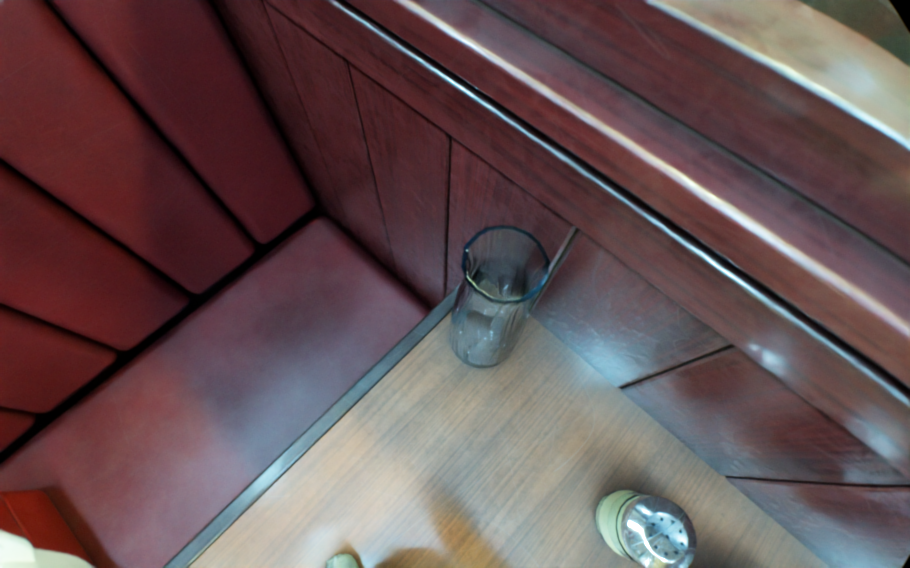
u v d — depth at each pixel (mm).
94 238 589
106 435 722
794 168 209
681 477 437
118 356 842
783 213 211
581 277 366
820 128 189
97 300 646
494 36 261
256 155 695
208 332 798
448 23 265
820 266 199
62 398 711
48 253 552
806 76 183
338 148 579
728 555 409
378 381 475
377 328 806
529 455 444
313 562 403
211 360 777
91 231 585
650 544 331
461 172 387
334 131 544
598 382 476
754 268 222
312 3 351
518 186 338
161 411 739
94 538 660
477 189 388
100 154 524
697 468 441
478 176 371
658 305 315
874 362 218
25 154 468
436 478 435
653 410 446
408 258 714
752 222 208
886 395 217
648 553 330
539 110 254
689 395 372
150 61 501
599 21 228
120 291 666
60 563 216
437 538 413
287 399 751
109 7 442
